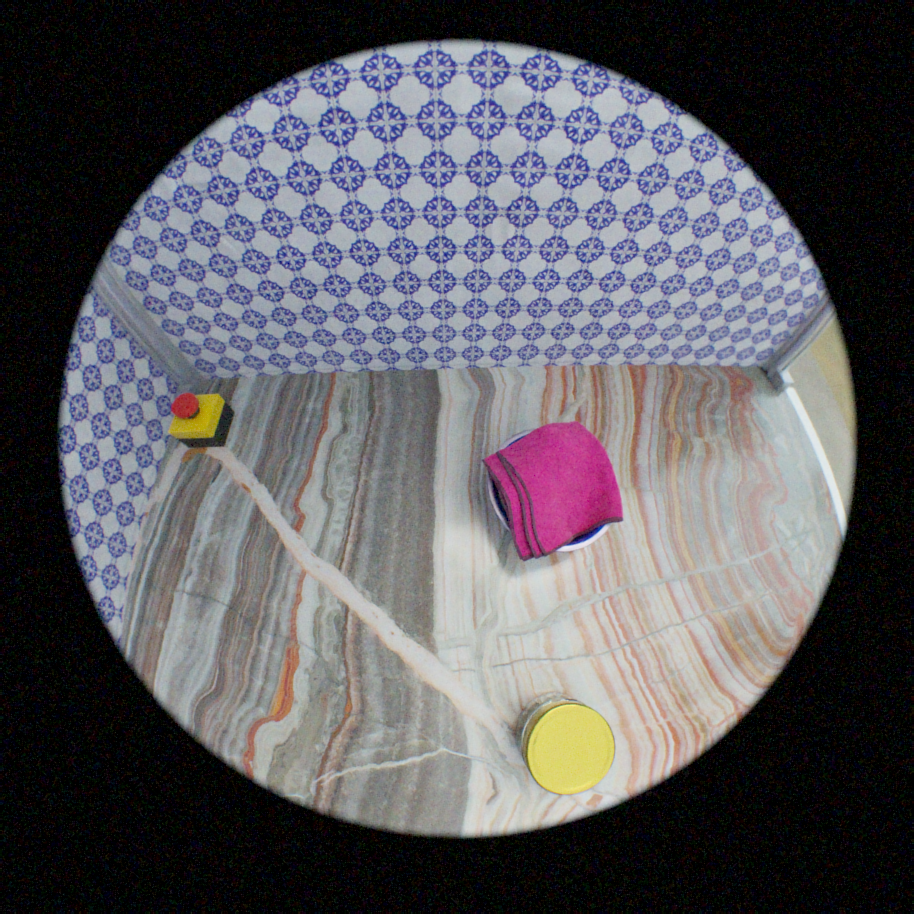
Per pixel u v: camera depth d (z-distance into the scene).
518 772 0.335
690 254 0.415
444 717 0.364
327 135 0.292
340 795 0.318
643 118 0.278
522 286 0.462
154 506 0.479
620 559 0.450
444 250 0.412
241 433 0.542
